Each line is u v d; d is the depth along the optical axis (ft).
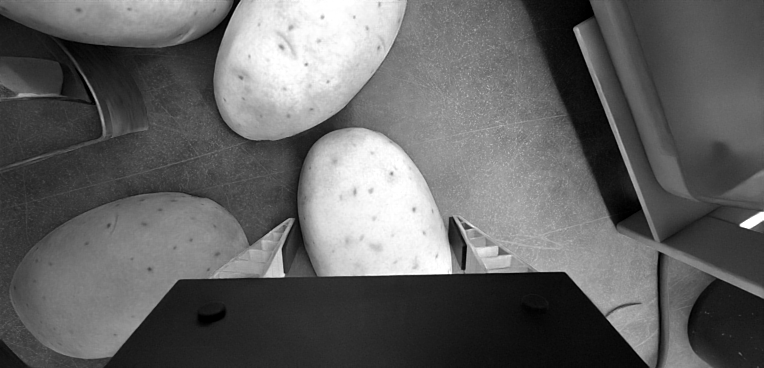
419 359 0.269
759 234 0.621
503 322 0.306
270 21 0.466
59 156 0.648
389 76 0.695
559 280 0.362
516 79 0.729
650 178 0.679
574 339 0.288
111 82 0.567
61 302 0.524
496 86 0.726
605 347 0.280
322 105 0.519
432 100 0.715
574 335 0.292
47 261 0.527
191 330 0.298
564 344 0.283
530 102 0.742
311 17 0.462
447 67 0.706
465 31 0.697
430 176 0.745
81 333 0.532
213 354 0.274
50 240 0.544
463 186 0.759
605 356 0.272
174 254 0.538
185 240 0.546
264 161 0.696
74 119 0.639
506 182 0.770
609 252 0.837
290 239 0.582
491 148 0.750
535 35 0.717
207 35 0.641
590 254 0.832
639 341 0.899
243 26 0.480
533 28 0.713
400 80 0.699
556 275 0.370
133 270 0.524
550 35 0.721
